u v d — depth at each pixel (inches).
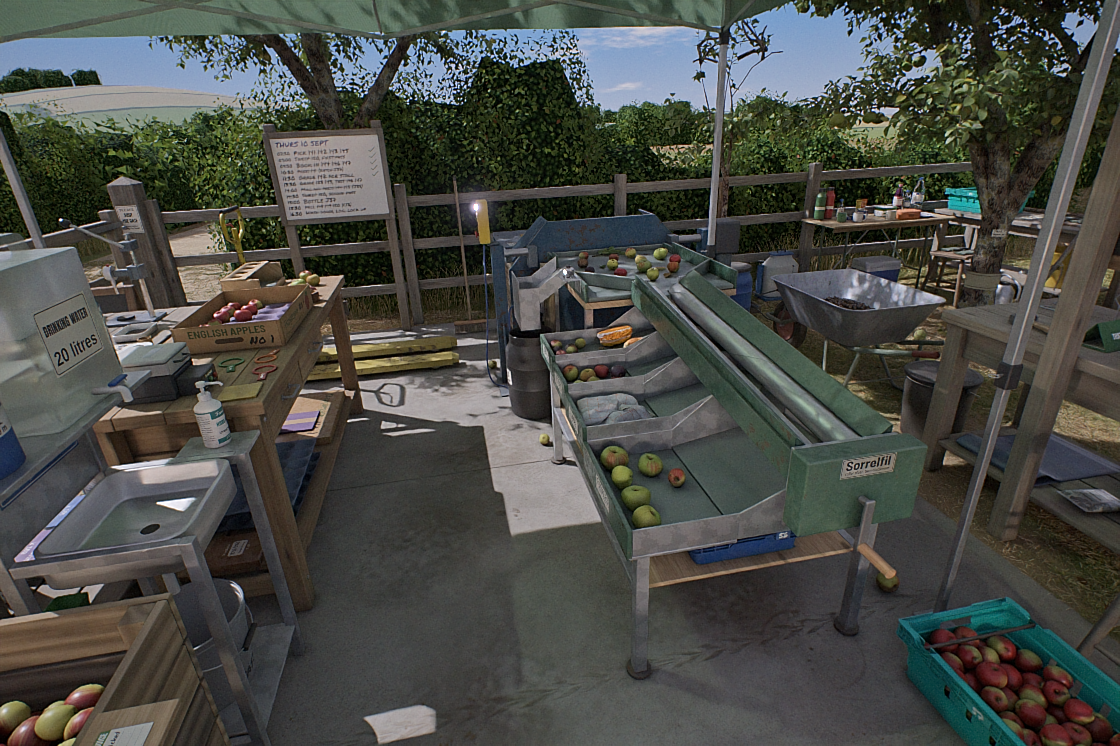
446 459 122.81
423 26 104.36
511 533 99.24
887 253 260.24
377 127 178.86
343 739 66.45
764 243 263.92
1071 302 77.14
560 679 72.47
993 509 92.36
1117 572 85.26
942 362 104.58
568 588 86.77
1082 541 91.63
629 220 151.97
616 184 206.42
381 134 179.01
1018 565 87.43
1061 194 55.55
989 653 67.05
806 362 77.89
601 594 85.37
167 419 69.54
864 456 59.58
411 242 199.71
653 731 65.73
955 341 101.34
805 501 60.33
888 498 62.50
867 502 60.20
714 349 86.53
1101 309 98.61
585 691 70.77
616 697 69.85
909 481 62.13
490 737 65.91
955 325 100.96
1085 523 84.66
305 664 76.21
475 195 201.25
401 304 201.11
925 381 115.18
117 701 39.89
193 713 49.58
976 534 94.22
